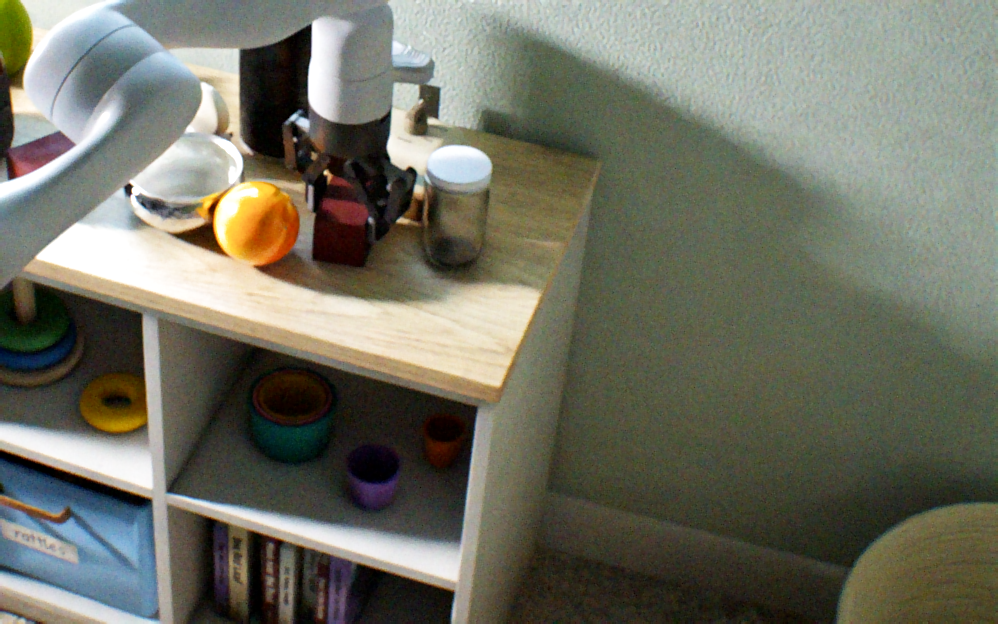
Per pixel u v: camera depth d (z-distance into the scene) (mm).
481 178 1599
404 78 1576
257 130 1786
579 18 1750
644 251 1869
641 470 2039
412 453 1842
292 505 1778
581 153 1834
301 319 1595
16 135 1832
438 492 1794
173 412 1755
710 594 2079
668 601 2071
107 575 1948
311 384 1850
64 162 1154
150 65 1186
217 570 1932
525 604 2071
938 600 1860
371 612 1982
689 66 1729
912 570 1825
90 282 1652
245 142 1811
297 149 1649
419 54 1580
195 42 1311
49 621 2029
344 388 1926
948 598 1863
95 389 1887
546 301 1693
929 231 1717
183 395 1773
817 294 1811
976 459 1842
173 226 1665
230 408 1897
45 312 1936
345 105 1525
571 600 2076
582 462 2068
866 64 1650
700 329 1895
